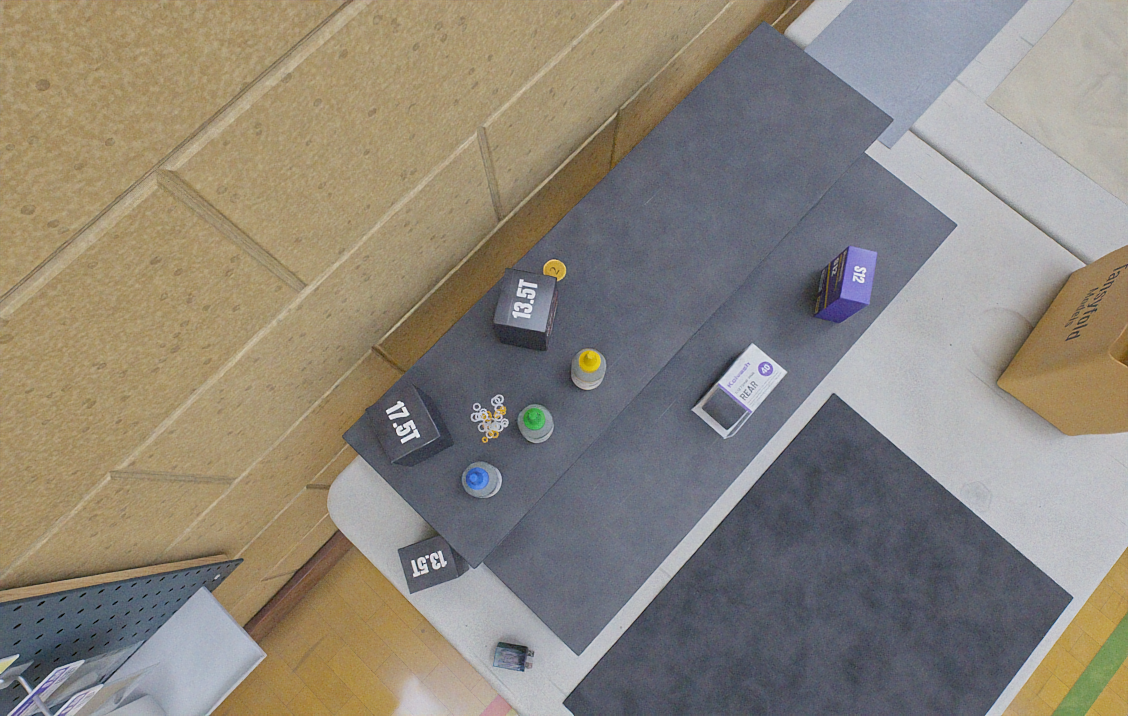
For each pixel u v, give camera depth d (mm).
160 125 359
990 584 786
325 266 595
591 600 719
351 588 1501
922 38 945
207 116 379
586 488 744
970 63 937
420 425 603
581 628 713
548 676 773
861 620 779
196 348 533
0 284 353
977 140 912
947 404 835
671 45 862
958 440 825
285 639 1479
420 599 792
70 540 593
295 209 503
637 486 744
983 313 860
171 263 441
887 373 844
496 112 641
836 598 785
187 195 416
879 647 773
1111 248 877
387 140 531
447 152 618
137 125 348
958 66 935
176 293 467
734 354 775
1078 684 1444
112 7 297
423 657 1469
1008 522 804
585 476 747
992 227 885
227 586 1059
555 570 726
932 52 940
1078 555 795
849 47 943
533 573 725
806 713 759
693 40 916
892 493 810
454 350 702
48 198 339
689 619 781
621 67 789
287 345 647
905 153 909
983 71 934
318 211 528
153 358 499
